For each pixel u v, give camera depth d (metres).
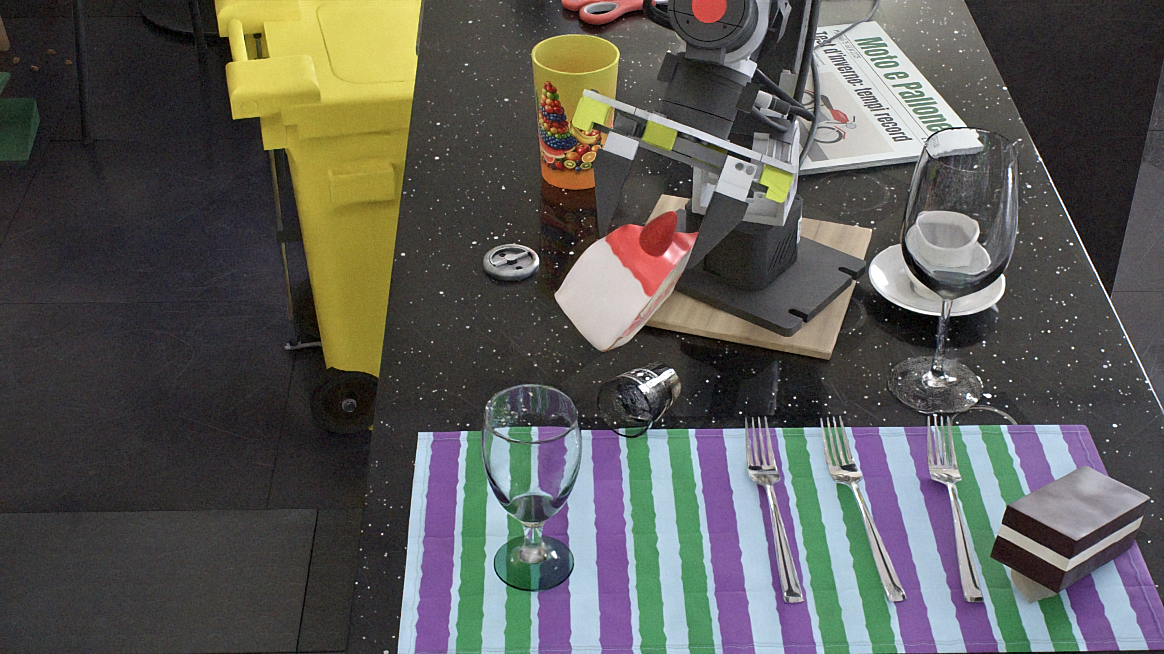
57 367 2.915
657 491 1.250
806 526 1.219
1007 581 1.174
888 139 1.669
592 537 1.209
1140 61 2.419
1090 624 1.141
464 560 1.190
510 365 1.377
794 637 1.130
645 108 1.734
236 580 2.493
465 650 1.120
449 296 1.457
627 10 1.912
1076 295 1.461
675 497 1.244
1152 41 2.402
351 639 1.129
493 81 1.781
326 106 2.385
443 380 1.360
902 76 1.778
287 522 2.596
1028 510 1.125
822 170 1.628
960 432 1.307
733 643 1.126
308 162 2.441
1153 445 1.296
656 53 1.835
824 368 1.375
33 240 3.243
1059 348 1.398
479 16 1.909
